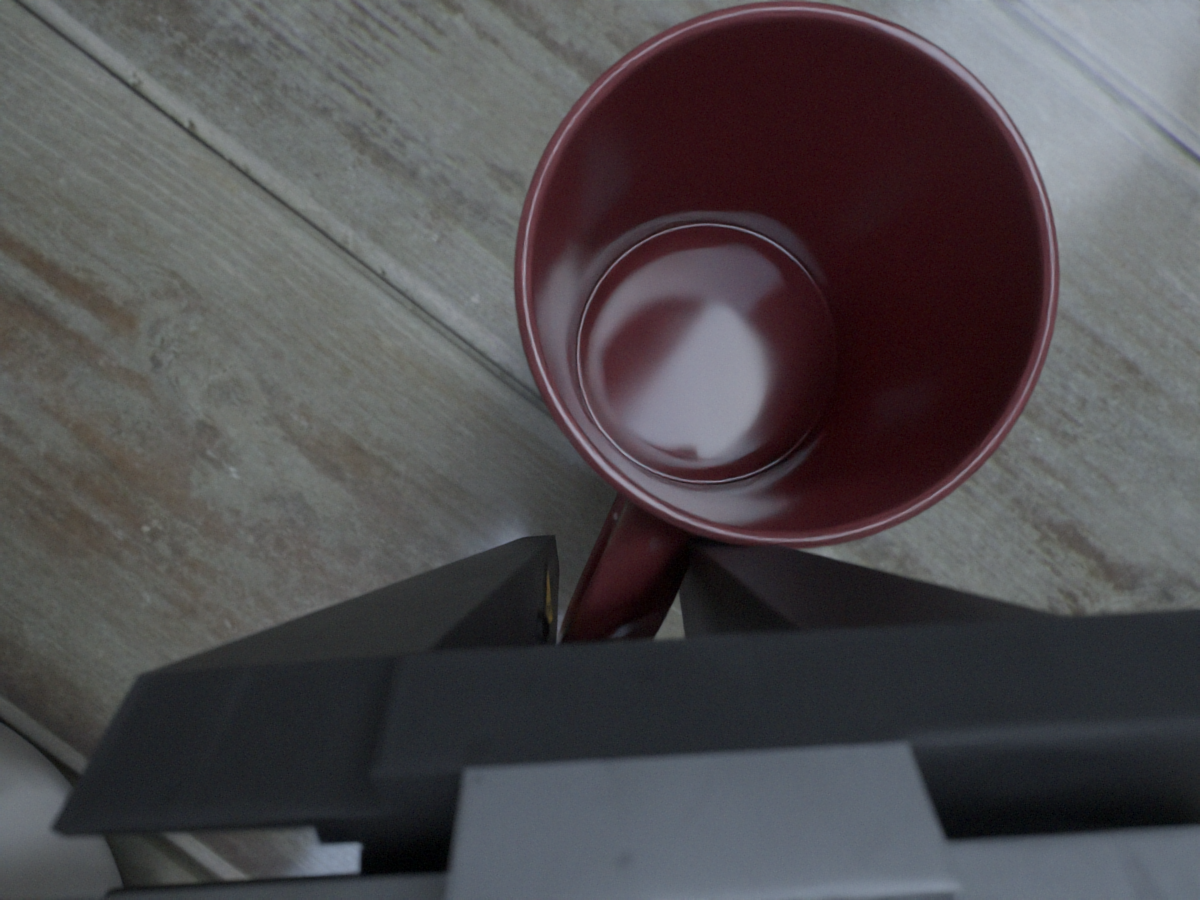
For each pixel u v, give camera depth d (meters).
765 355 0.191
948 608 0.050
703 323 0.191
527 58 0.193
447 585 0.075
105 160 0.193
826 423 0.183
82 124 0.193
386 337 0.195
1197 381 0.196
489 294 0.194
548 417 0.195
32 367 0.194
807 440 0.189
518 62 0.193
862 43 0.100
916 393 0.133
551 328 0.124
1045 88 0.194
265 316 0.194
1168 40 0.194
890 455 0.125
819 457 0.164
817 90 0.116
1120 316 0.195
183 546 0.196
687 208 0.178
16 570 0.195
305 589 0.196
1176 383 0.196
